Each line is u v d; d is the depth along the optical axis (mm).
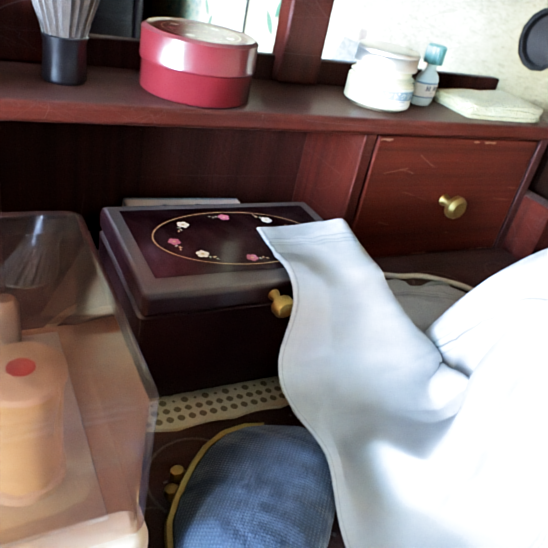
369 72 472
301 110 441
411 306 465
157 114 383
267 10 1205
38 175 468
